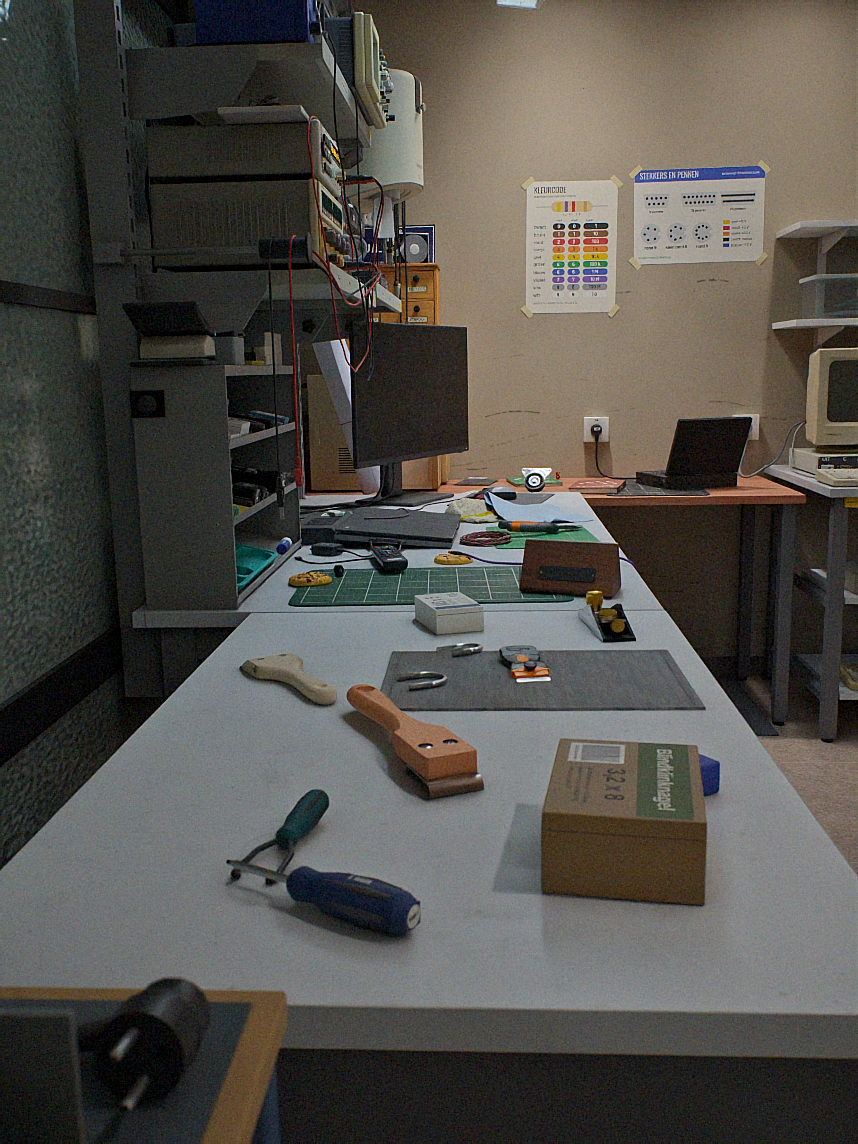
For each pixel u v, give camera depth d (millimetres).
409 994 619
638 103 3406
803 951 655
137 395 1573
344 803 893
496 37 3393
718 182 3436
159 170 1624
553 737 1042
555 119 3429
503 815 863
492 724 1084
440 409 2993
